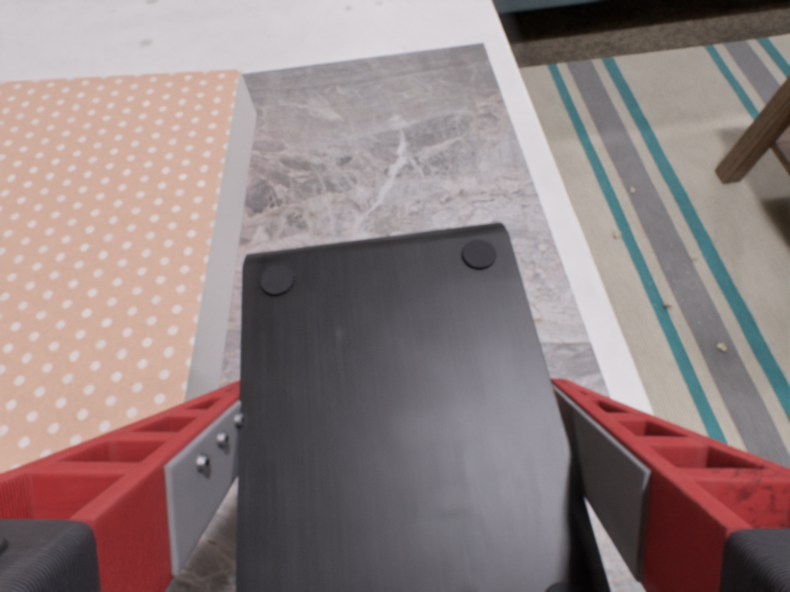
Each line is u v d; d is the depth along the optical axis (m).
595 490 0.088
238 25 0.325
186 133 0.237
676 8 1.510
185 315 0.192
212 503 0.087
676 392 0.961
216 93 0.249
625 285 1.073
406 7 0.327
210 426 0.088
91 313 0.193
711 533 0.057
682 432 0.083
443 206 0.249
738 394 0.955
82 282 0.200
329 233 0.244
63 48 0.321
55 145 0.236
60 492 0.068
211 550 0.181
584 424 0.094
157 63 0.310
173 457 0.075
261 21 0.326
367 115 0.281
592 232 1.139
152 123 0.241
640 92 1.342
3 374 0.183
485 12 0.322
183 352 0.184
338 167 0.263
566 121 1.303
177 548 0.074
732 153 1.141
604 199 1.181
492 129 0.272
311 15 0.327
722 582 0.055
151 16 0.333
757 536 0.053
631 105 1.321
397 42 0.311
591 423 0.090
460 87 0.288
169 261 0.203
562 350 0.211
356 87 0.292
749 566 0.051
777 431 0.921
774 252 1.097
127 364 0.183
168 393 0.177
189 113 0.243
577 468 0.097
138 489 0.065
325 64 0.302
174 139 0.235
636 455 0.075
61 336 0.189
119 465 0.070
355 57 0.306
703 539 0.058
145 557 0.066
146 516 0.067
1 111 0.249
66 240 0.210
